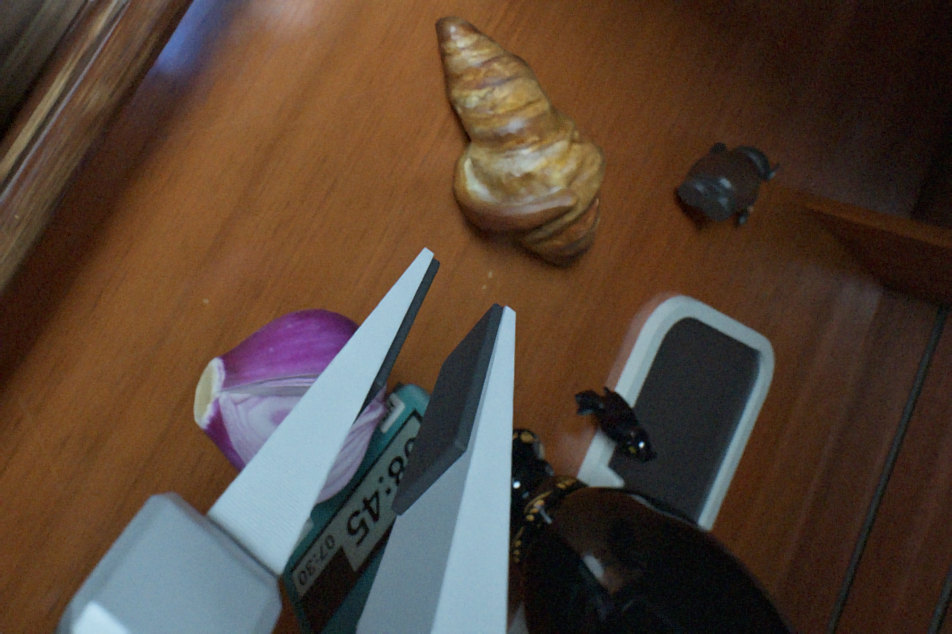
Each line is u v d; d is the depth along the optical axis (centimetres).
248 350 22.9
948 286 45.7
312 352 22.5
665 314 39.2
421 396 29.2
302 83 26.5
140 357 24.8
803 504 52.8
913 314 52.7
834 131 47.1
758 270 44.8
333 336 23.3
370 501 26.4
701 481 44.2
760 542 50.2
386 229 29.4
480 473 7.7
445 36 28.0
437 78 29.6
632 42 35.5
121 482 25.1
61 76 26.7
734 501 47.5
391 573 7.8
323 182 27.5
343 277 28.7
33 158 18.8
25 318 22.6
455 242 31.5
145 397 25.1
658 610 23.0
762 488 49.2
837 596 49.9
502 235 32.9
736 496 47.5
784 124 43.9
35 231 18.9
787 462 50.5
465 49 27.6
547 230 28.4
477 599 6.3
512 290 33.7
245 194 25.9
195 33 24.1
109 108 19.4
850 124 48.1
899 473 49.7
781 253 45.9
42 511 23.8
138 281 24.3
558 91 33.4
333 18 26.7
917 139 53.7
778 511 50.9
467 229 31.7
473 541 6.9
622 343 38.7
